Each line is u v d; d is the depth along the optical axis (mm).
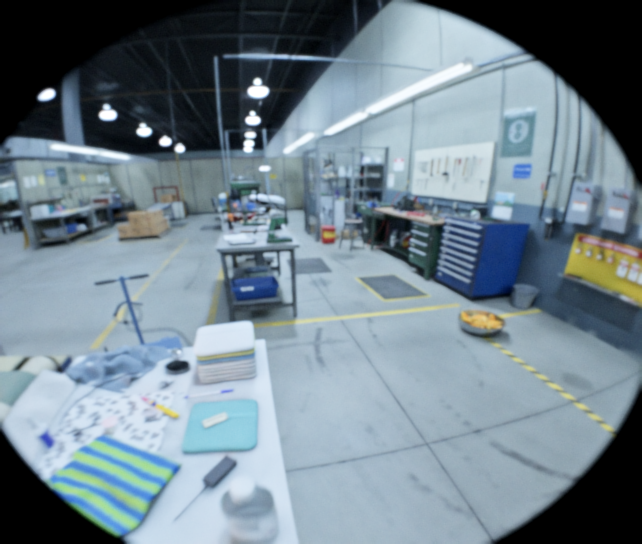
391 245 5164
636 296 2003
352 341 2513
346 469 1369
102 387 802
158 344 2189
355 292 3585
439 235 3729
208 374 822
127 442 620
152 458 567
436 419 1661
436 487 1246
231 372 845
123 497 465
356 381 2016
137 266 4821
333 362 2230
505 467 1310
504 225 2922
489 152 3387
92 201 9244
